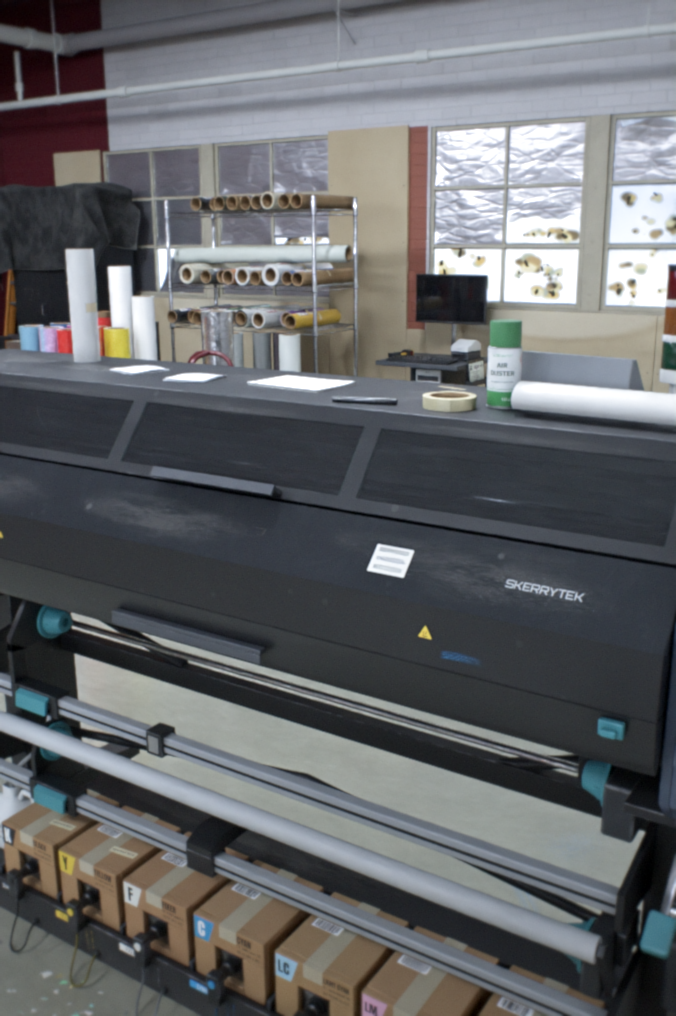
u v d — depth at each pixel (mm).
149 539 2033
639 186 6018
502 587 1643
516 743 3496
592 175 6118
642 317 6126
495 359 1918
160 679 2731
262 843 2541
